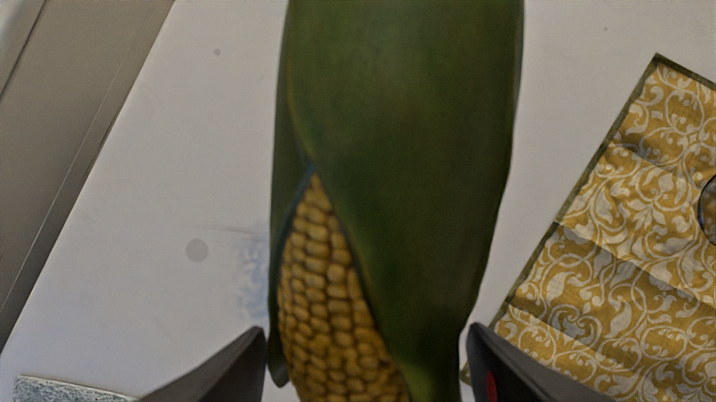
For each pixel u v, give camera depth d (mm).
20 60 359
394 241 113
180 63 324
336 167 111
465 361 323
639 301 312
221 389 107
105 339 339
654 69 303
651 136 305
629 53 304
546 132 310
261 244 328
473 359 140
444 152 112
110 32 431
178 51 323
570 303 315
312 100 111
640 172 307
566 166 311
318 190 115
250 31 319
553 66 308
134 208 332
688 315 310
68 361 342
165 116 327
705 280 308
